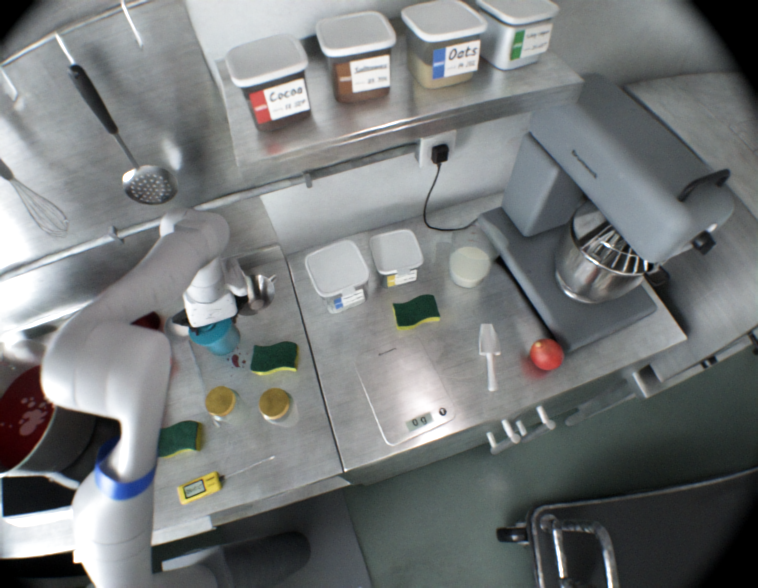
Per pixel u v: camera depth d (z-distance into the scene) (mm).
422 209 1118
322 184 922
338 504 1568
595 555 1174
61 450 714
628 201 622
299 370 926
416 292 1006
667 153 605
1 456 723
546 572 1167
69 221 767
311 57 650
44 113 572
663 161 596
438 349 927
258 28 590
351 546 1488
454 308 976
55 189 695
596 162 659
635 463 1555
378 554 1478
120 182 737
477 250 1002
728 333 808
